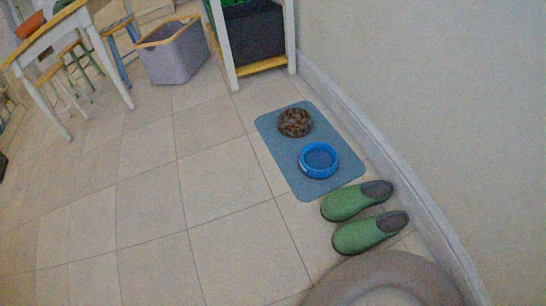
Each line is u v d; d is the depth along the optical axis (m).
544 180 0.203
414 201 0.639
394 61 0.552
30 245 0.665
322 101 1.079
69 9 0.592
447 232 0.514
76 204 0.823
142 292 0.594
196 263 0.662
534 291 0.191
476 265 0.410
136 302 0.570
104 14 2.072
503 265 0.311
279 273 0.630
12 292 0.459
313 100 1.088
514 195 0.285
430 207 0.573
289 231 0.711
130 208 0.801
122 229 0.743
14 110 1.490
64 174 0.951
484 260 0.380
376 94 0.694
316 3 0.792
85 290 0.574
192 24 1.216
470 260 0.431
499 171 0.322
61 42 1.920
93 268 0.636
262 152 0.918
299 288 0.596
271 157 0.899
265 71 1.286
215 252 0.683
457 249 0.476
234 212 0.768
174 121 1.092
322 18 0.806
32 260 0.614
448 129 0.450
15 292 0.468
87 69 1.885
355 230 0.621
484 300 0.355
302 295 0.582
